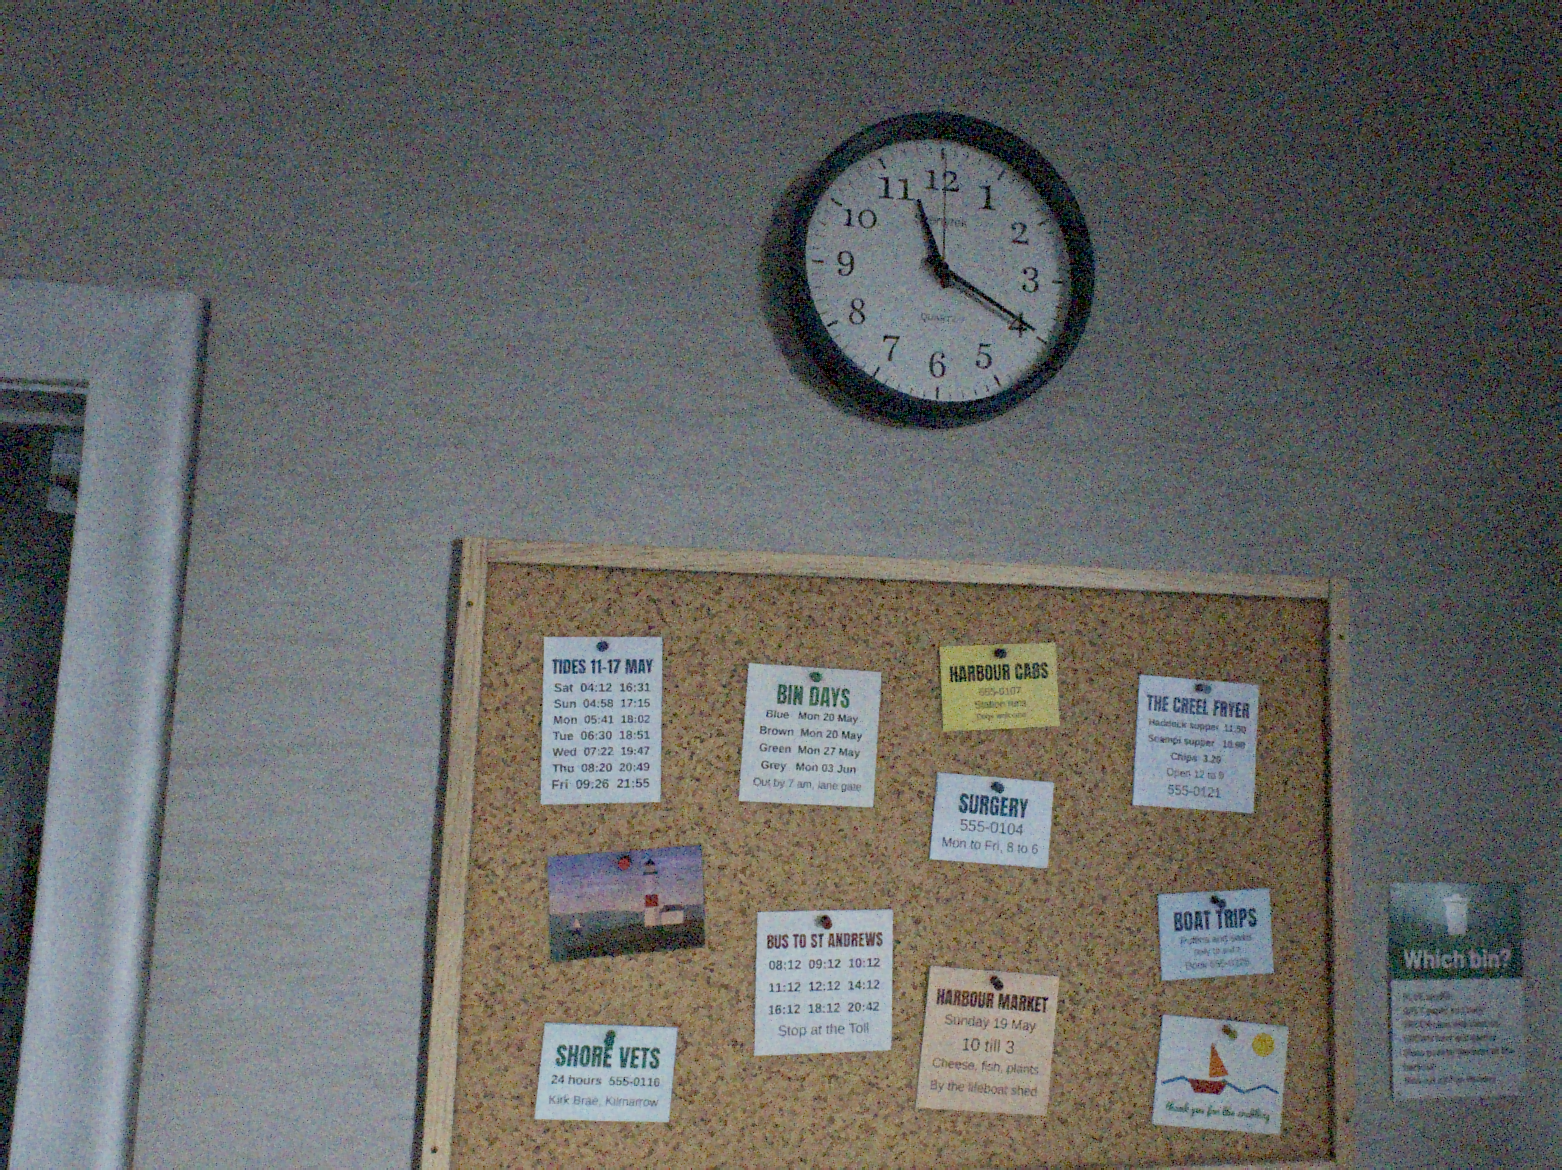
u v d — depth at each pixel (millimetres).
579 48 650
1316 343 707
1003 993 623
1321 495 697
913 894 622
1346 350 710
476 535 615
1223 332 698
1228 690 661
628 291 641
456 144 634
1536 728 706
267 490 601
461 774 584
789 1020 604
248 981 577
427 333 622
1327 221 716
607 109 650
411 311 621
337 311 615
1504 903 688
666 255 647
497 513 618
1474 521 712
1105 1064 630
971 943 625
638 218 646
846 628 631
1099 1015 632
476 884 587
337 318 615
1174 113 707
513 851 591
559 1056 584
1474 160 738
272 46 623
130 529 573
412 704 602
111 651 569
